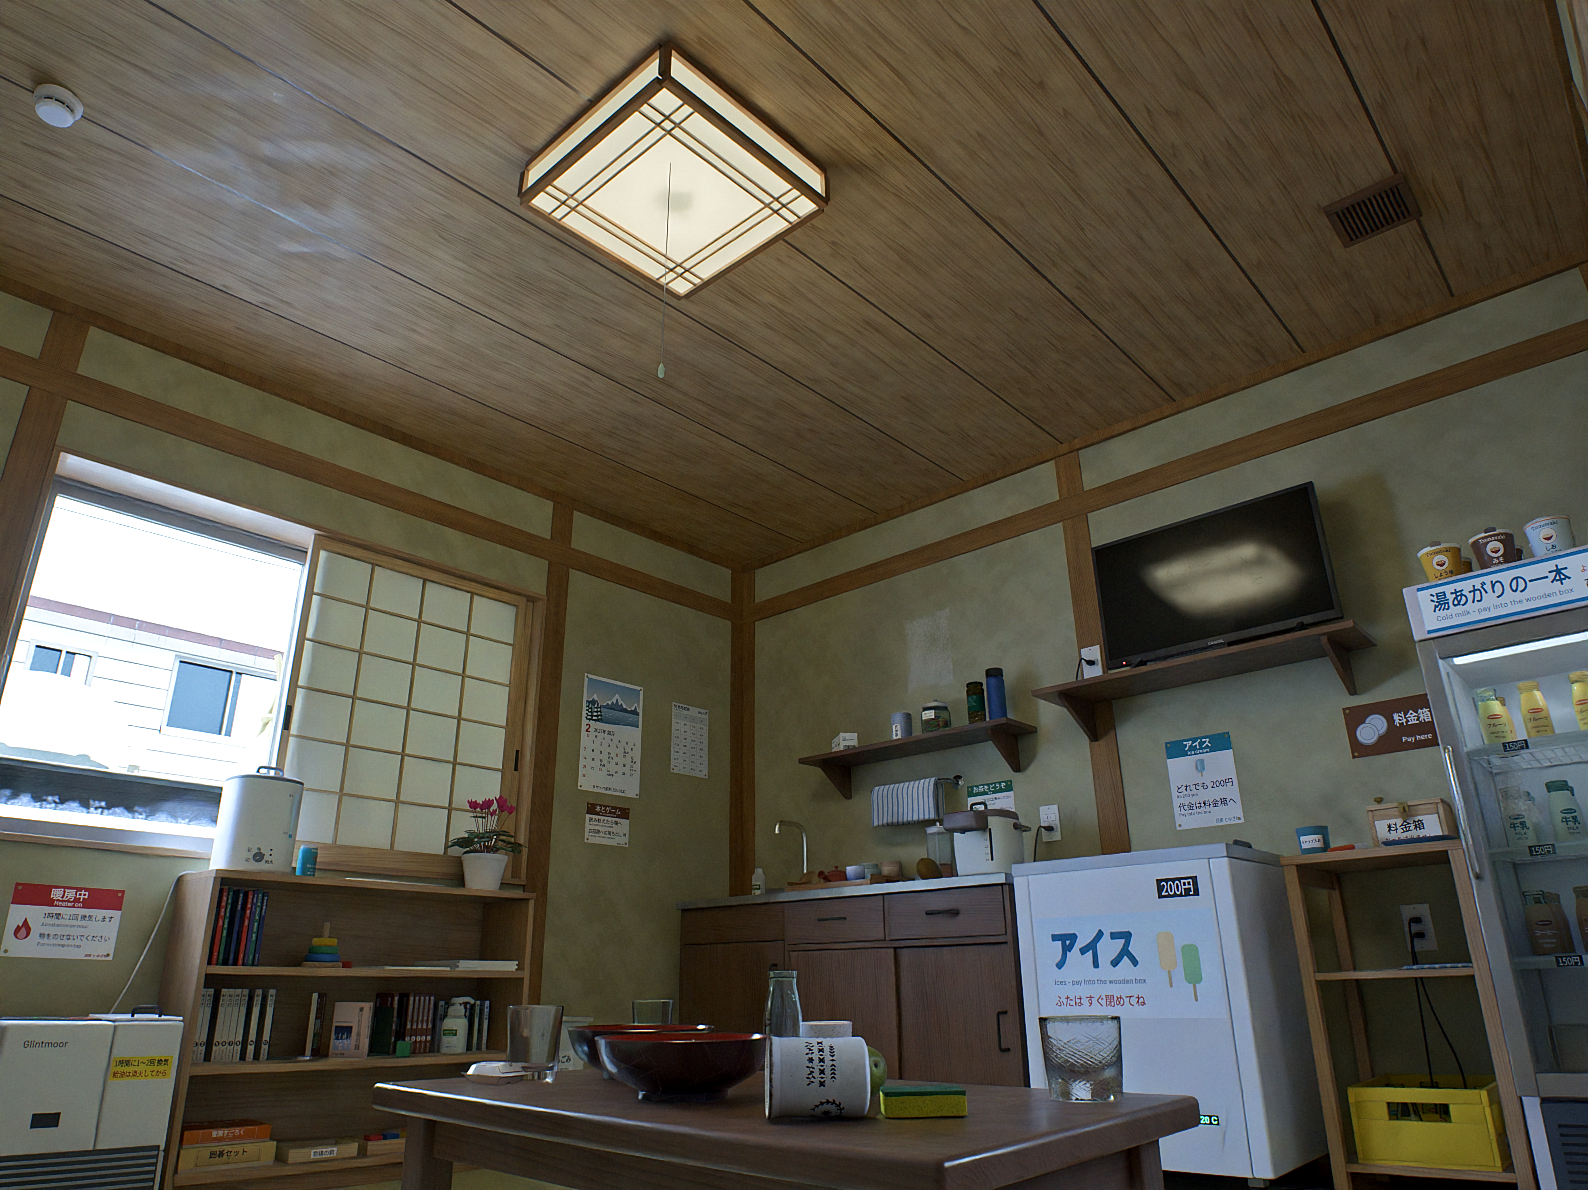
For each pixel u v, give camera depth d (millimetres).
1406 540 2897
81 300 2907
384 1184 2671
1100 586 3379
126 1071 2209
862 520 4396
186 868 2781
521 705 3810
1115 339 3167
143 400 3012
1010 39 2137
